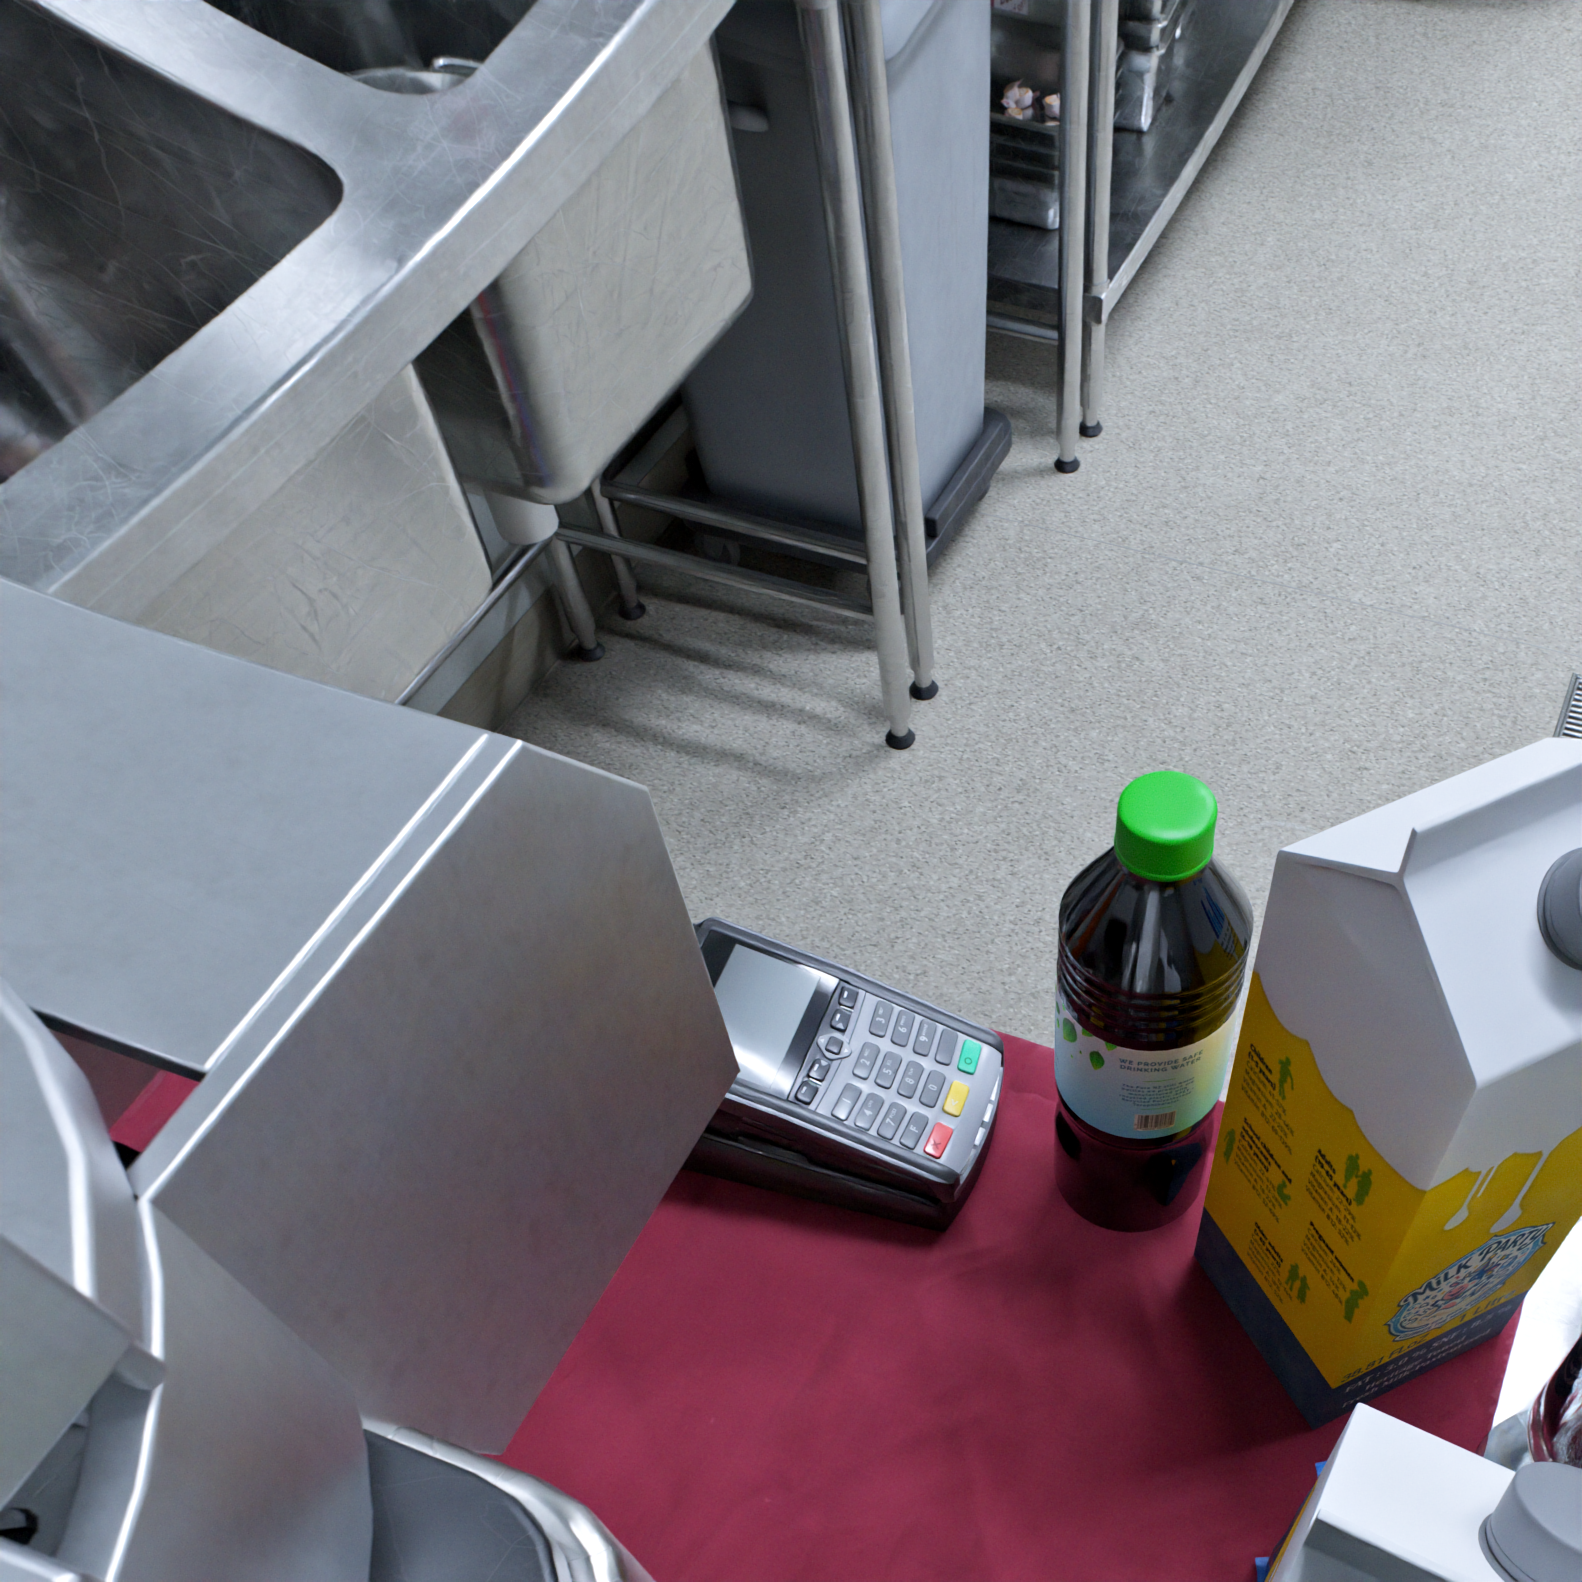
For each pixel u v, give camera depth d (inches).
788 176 63.67
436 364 45.69
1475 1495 10.53
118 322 45.75
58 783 8.32
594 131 40.51
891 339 63.02
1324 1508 9.09
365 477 40.07
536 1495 9.34
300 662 39.99
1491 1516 10.10
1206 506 88.75
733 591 84.98
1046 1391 20.83
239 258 41.88
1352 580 85.14
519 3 52.53
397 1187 8.76
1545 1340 21.24
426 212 37.42
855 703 80.15
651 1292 21.68
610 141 41.15
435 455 42.24
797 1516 19.91
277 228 40.57
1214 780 77.01
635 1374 21.01
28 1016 6.93
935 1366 21.03
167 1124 7.15
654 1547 19.71
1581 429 92.36
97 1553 6.06
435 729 8.55
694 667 81.68
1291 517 88.15
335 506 39.42
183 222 41.88
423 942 8.24
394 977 8.10
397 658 43.44
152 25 39.71
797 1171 21.69
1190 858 15.62
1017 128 84.03
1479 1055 12.77
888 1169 21.01
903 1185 21.32
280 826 8.16
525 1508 8.88
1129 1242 22.07
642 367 49.92
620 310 47.93
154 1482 6.31
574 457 48.21
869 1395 20.81
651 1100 11.49
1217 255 102.92
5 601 9.06
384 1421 9.45
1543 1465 10.10
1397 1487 10.34
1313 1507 10.80
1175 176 90.87
